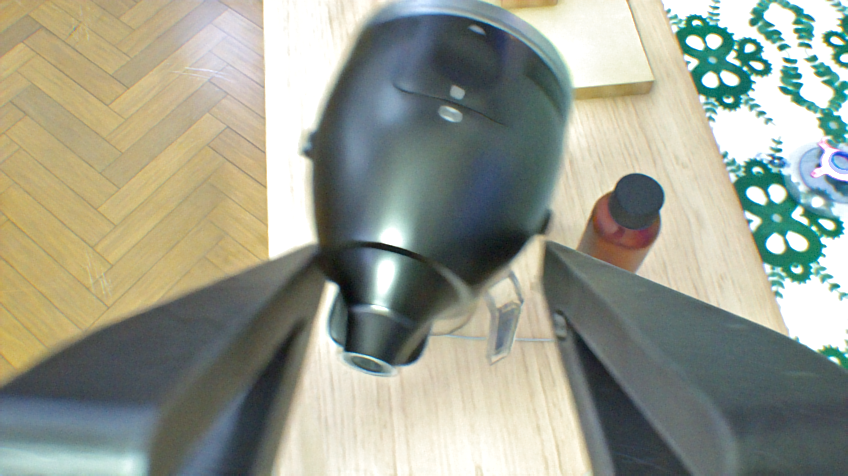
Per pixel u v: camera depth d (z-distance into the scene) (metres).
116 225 1.382
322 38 0.654
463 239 0.118
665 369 0.085
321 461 0.477
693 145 0.600
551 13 0.645
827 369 0.081
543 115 0.128
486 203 0.119
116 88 1.541
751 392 0.076
